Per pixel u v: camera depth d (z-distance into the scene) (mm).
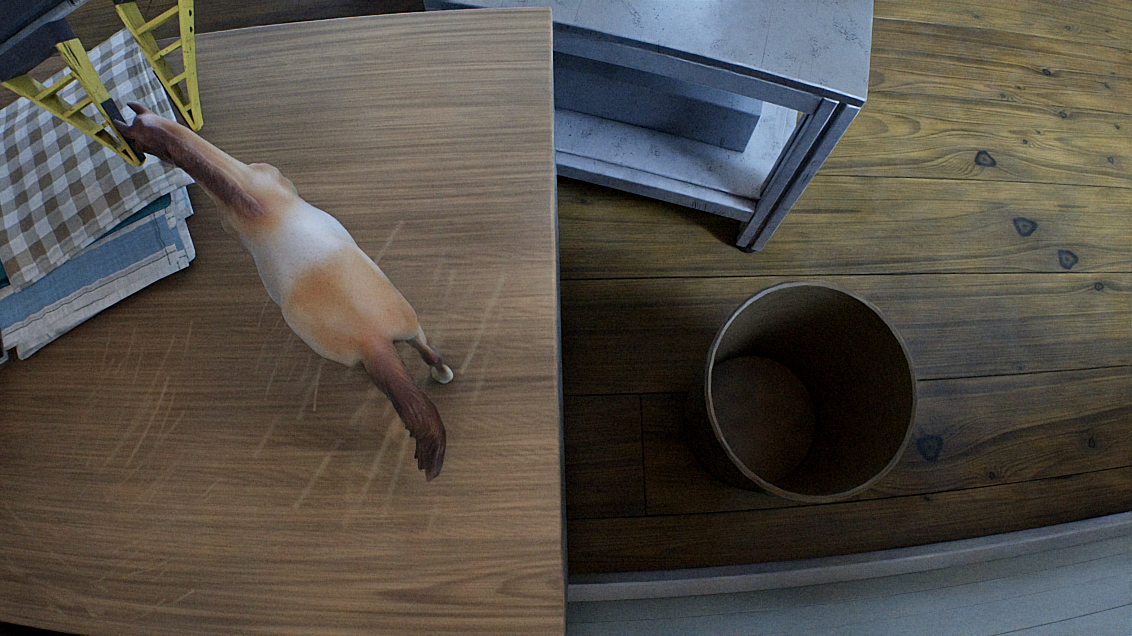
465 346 423
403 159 458
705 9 664
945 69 1192
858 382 854
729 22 660
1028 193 1122
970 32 1223
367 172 455
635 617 657
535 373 420
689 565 935
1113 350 1042
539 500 398
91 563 373
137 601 369
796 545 945
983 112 1168
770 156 952
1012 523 957
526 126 468
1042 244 1094
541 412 413
